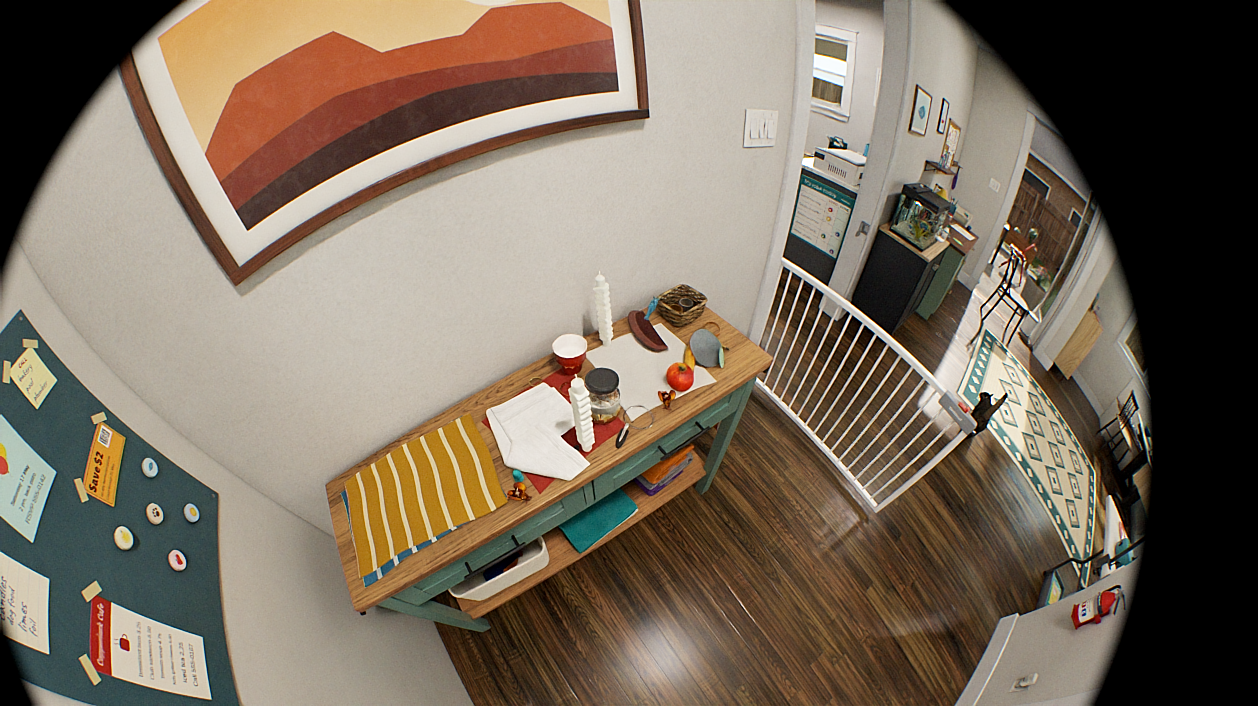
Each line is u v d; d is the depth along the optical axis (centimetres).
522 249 72.7
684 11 37.0
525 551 136.2
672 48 45.1
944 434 147.8
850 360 185.9
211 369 49.9
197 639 34.4
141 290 30.4
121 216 19.5
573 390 63.3
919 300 182.1
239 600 50.5
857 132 231.2
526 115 48.8
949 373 168.8
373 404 81.1
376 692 75.7
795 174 86.8
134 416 37.8
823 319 206.9
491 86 41.7
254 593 56.0
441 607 103.1
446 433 87.7
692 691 116.2
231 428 60.7
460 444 85.6
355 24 22.3
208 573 45.1
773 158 80.5
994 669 66.4
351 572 72.2
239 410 59.7
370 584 70.1
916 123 83.3
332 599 84.5
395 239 56.8
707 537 147.9
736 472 161.1
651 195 76.3
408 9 24.0
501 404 89.5
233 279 41.5
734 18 39.1
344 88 30.7
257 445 67.9
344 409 77.1
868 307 187.1
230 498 62.5
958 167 139.3
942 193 124.6
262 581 60.6
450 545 73.1
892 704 89.8
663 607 135.8
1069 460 100.7
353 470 87.0
